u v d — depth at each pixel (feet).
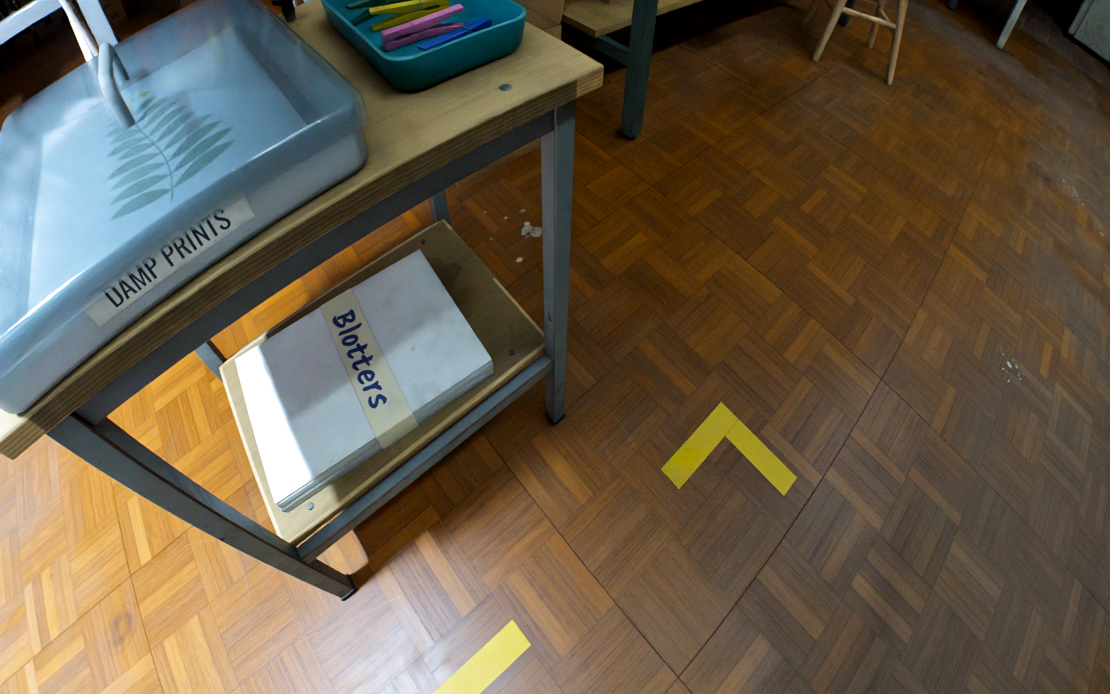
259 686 1.707
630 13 3.639
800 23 5.580
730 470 2.332
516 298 2.898
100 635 1.700
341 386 1.761
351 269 3.011
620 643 1.900
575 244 3.151
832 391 2.581
